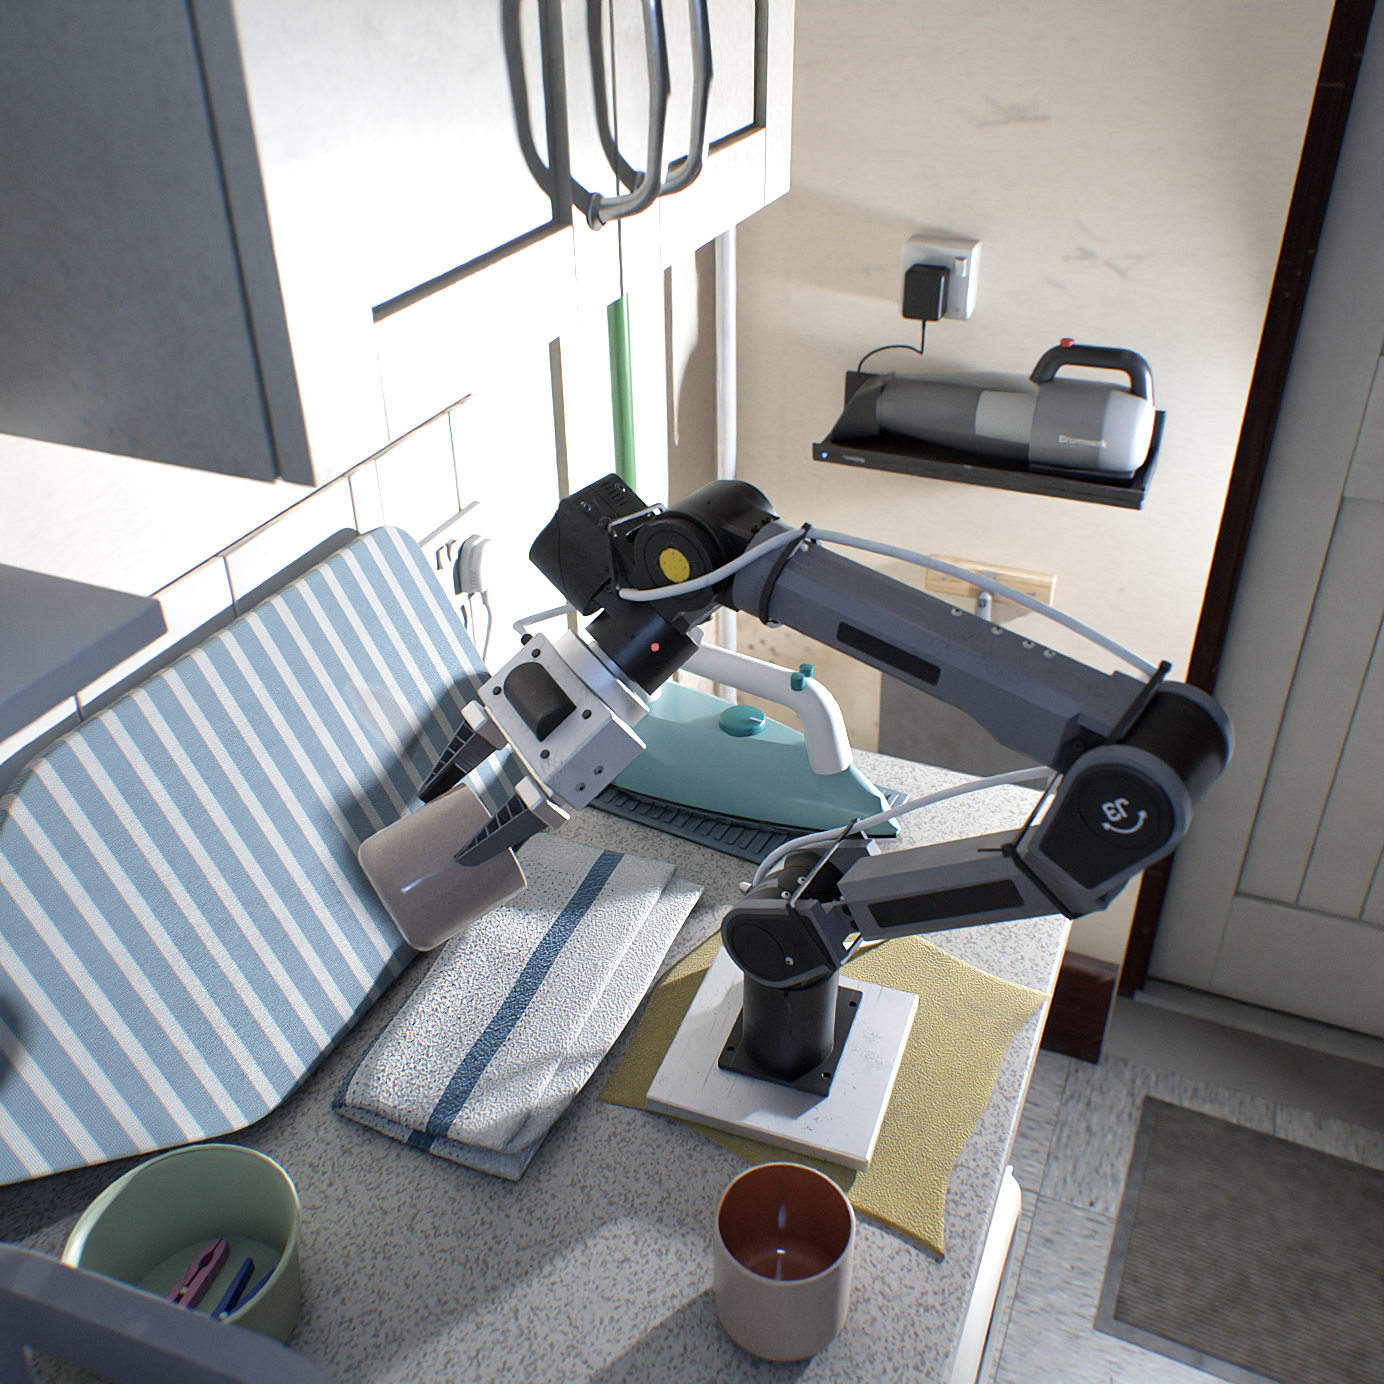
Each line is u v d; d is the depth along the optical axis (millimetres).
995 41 1475
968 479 1599
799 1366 766
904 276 1569
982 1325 1061
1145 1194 1907
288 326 526
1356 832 2000
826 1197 786
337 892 986
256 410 551
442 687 1115
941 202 1583
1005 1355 1715
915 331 1673
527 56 661
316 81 512
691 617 790
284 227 512
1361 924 2066
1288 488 1777
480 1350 776
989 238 1582
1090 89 1462
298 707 990
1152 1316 1751
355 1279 815
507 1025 961
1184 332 1549
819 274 1685
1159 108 1445
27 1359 564
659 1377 761
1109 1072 2104
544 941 1033
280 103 497
